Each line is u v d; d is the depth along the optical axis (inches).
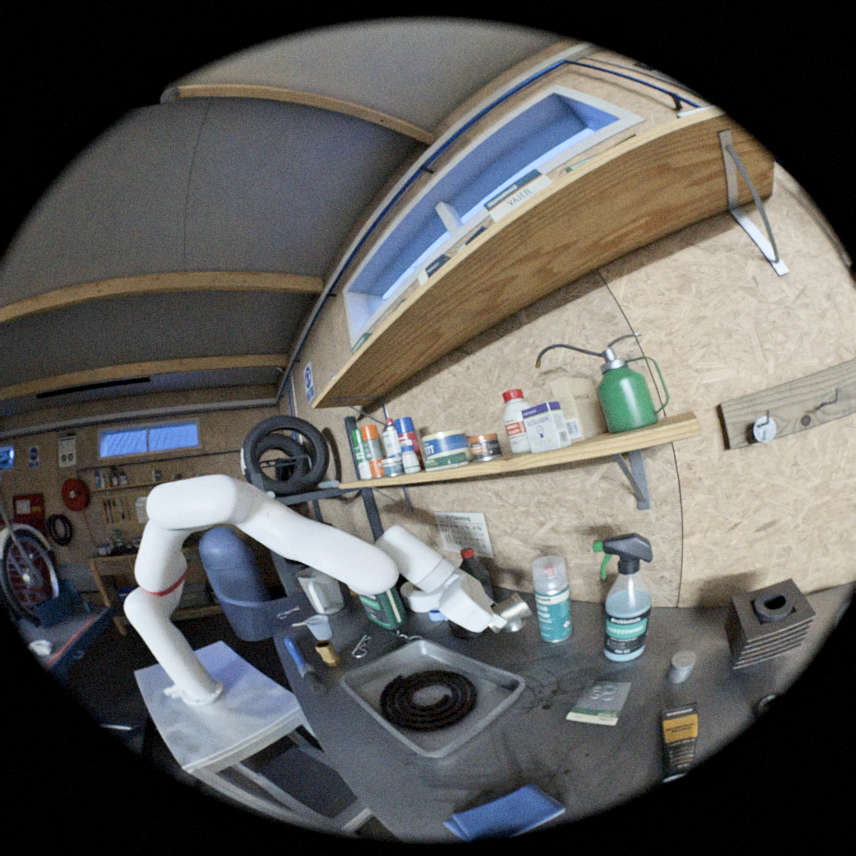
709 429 11.07
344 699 10.74
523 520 23.59
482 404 26.12
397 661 14.76
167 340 58.78
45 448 41.11
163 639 9.37
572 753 3.53
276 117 12.96
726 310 8.62
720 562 9.58
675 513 12.96
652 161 4.31
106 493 61.47
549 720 6.57
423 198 27.67
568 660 11.44
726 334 9.10
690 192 5.28
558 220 10.07
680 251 9.64
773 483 7.20
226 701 9.06
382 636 19.73
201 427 96.68
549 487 21.27
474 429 27.34
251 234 37.59
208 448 96.81
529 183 10.83
